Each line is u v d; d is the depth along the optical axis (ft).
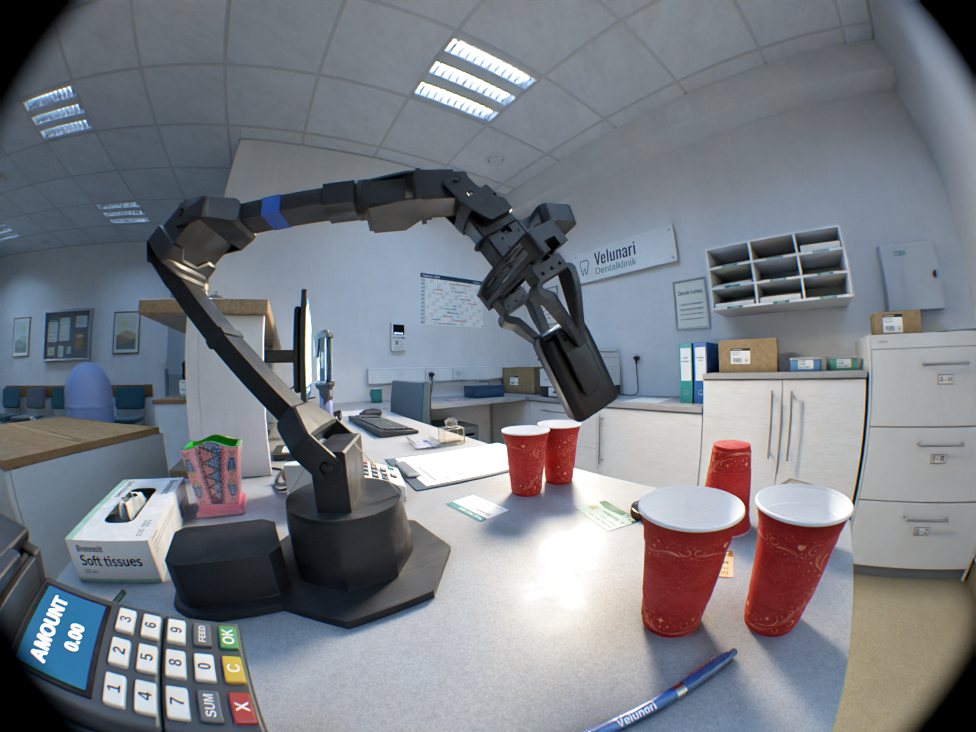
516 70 4.606
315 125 5.463
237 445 1.236
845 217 3.054
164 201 6.136
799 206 3.761
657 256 6.341
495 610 0.753
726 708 0.285
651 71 4.164
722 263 5.151
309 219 0.980
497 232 1.048
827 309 3.614
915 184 1.634
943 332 1.321
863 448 2.384
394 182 0.983
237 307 1.638
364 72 4.252
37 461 0.627
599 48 3.835
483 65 4.486
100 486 1.275
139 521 0.614
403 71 4.410
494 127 6.383
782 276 4.244
